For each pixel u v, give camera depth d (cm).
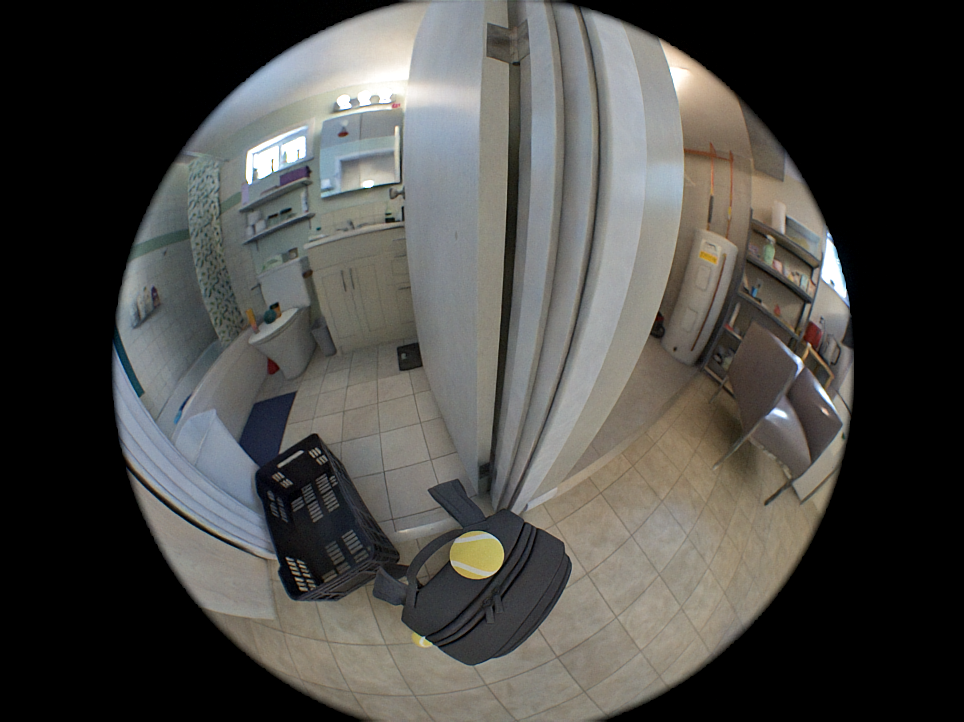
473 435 44.4
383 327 134.8
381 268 111.3
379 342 146.2
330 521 49.3
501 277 24.0
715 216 77.3
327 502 56.1
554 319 18.7
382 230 98.0
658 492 58.8
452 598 15.6
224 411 57.5
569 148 9.5
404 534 52.8
